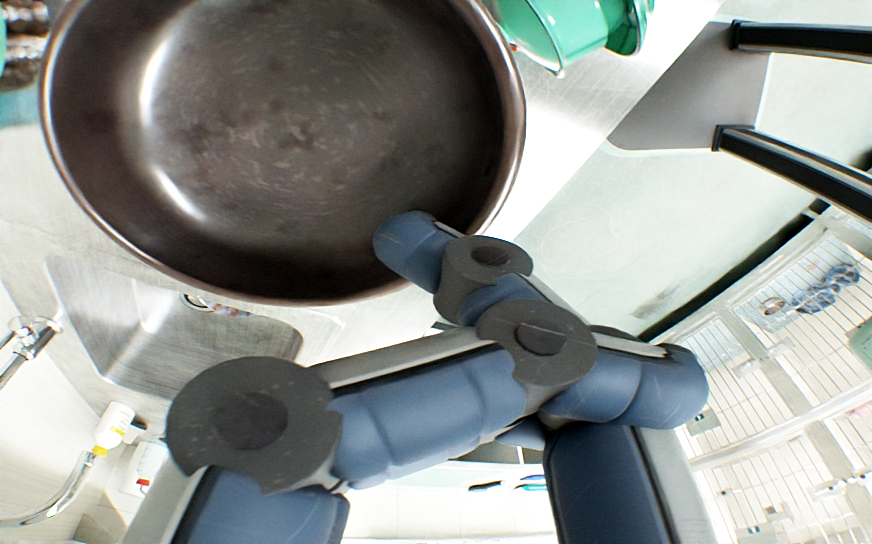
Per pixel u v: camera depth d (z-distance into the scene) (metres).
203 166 0.127
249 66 0.101
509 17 0.141
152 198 0.120
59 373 0.546
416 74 0.105
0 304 0.351
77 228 0.289
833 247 1.274
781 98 0.906
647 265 1.541
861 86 0.805
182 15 0.076
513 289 0.064
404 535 1.178
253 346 0.733
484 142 0.109
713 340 1.671
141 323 0.665
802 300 1.390
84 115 0.081
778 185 1.192
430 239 0.075
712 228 1.377
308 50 0.099
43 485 0.485
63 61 0.060
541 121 0.242
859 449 0.970
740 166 1.137
